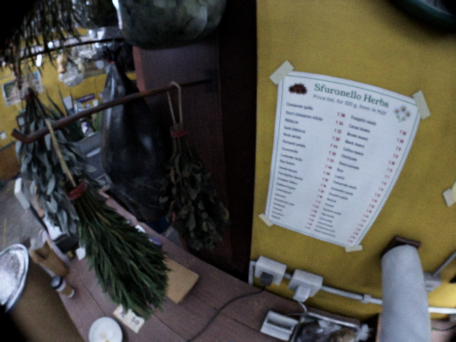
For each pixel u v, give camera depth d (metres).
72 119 0.141
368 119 0.202
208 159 0.468
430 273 0.225
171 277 0.584
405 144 0.185
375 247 0.287
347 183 0.263
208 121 0.406
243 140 0.386
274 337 0.417
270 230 0.413
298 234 0.375
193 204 0.365
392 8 0.108
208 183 0.390
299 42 0.198
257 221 0.419
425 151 0.170
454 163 0.144
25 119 0.172
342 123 0.225
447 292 0.204
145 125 0.393
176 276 0.589
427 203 0.194
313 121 0.246
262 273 0.455
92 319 0.392
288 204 0.346
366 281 0.340
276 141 0.294
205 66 0.337
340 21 0.156
